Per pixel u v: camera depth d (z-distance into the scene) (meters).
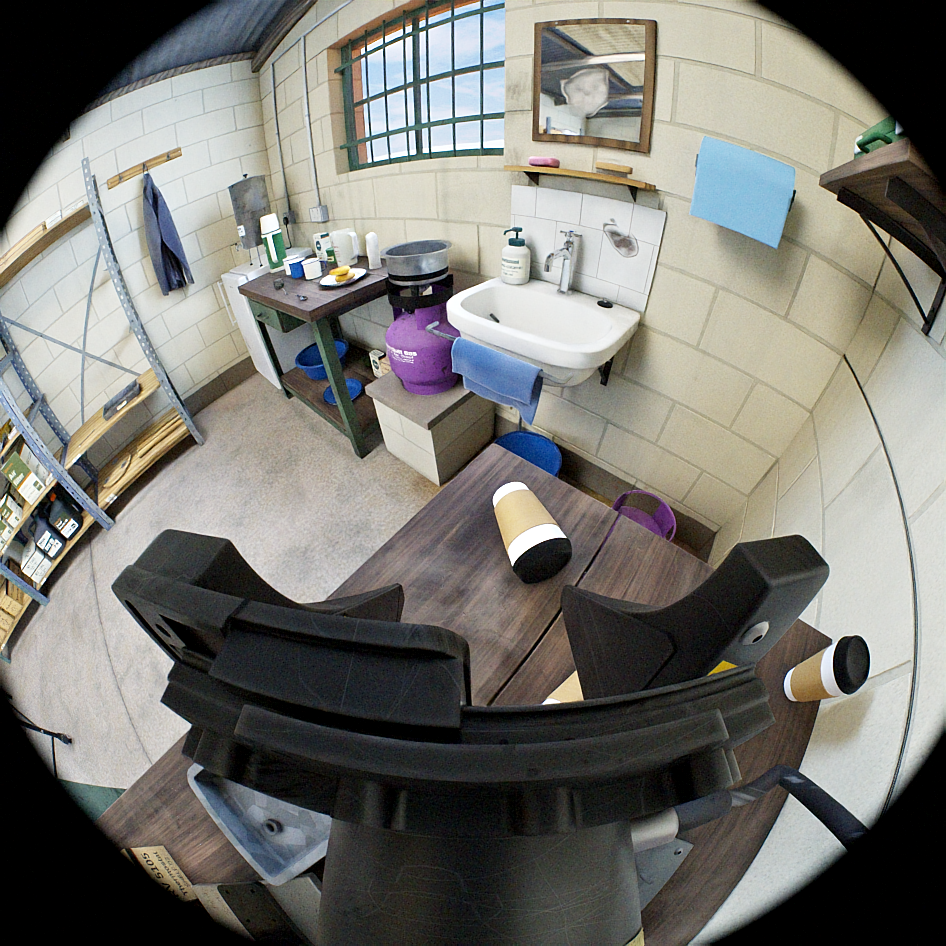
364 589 0.349
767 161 0.317
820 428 0.579
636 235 0.728
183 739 0.192
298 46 0.633
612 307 0.880
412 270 0.941
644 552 0.377
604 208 0.728
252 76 0.808
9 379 0.513
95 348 1.054
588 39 0.363
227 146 1.075
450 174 0.920
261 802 0.169
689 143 0.473
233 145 1.101
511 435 1.358
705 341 0.796
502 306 1.015
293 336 1.870
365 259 1.402
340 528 1.356
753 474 0.906
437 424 1.265
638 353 0.966
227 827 0.122
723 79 0.288
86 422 1.131
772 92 0.234
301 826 0.161
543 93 0.552
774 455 0.820
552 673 0.290
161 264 1.138
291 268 1.265
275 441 1.708
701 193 0.446
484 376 0.781
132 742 0.538
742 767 0.187
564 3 0.292
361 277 1.198
